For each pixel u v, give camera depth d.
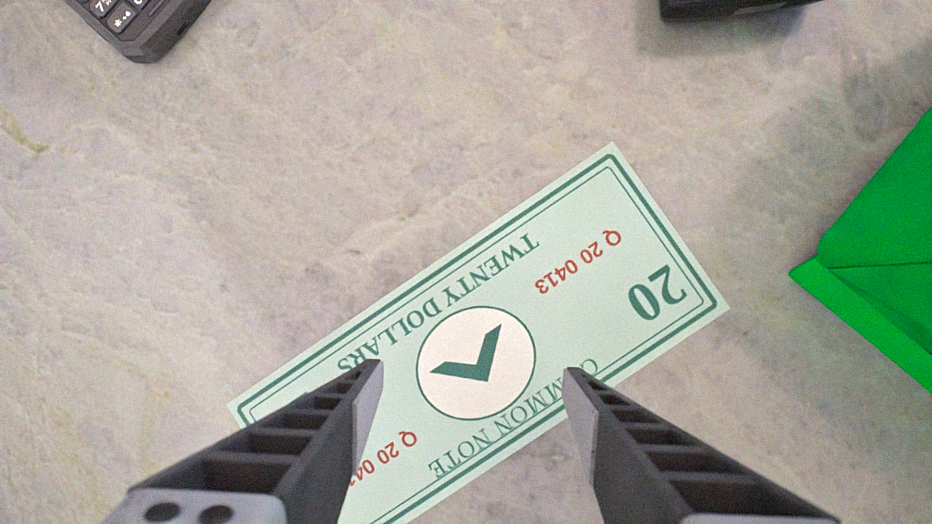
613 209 0.199
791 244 0.196
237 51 0.210
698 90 0.200
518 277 0.201
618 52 0.202
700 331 0.197
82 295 0.211
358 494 0.202
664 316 0.197
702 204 0.198
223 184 0.209
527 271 0.201
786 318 0.195
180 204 0.210
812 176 0.196
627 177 0.199
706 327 0.197
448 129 0.205
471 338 0.201
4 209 0.214
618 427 0.123
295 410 0.127
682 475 0.099
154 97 0.212
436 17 0.206
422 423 0.201
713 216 0.198
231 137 0.209
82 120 0.213
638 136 0.200
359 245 0.205
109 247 0.211
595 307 0.199
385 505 0.201
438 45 0.206
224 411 0.206
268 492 0.100
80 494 0.209
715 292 0.196
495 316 0.201
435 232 0.204
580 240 0.200
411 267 0.204
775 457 0.194
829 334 0.194
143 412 0.208
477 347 0.201
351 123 0.207
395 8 0.207
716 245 0.198
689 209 0.198
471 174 0.204
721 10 0.182
